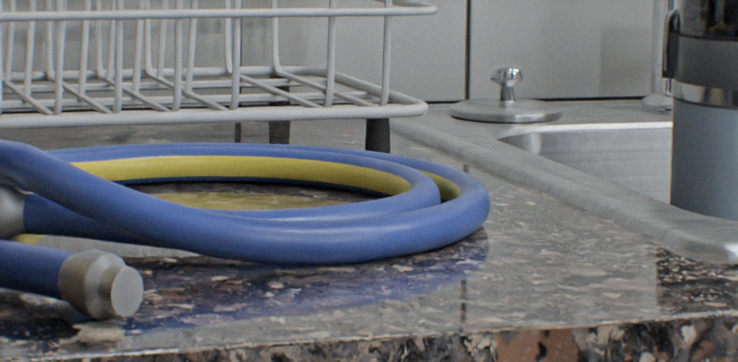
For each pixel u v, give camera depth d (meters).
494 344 0.648
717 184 0.975
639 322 0.664
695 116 0.980
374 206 0.783
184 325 0.642
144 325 0.641
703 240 0.784
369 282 0.714
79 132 1.096
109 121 0.952
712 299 0.695
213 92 1.198
